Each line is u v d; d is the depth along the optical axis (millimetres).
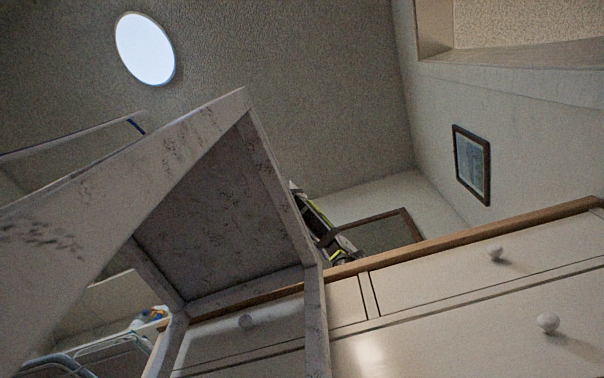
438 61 1109
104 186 121
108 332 1743
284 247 598
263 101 1694
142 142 155
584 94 525
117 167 131
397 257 631
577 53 597
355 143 1894
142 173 148
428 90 1316
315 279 565
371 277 627
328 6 1421
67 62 1501
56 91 1576
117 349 739
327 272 661
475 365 420
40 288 86
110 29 1428
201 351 628
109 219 119
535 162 741
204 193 513
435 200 1634
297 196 957
